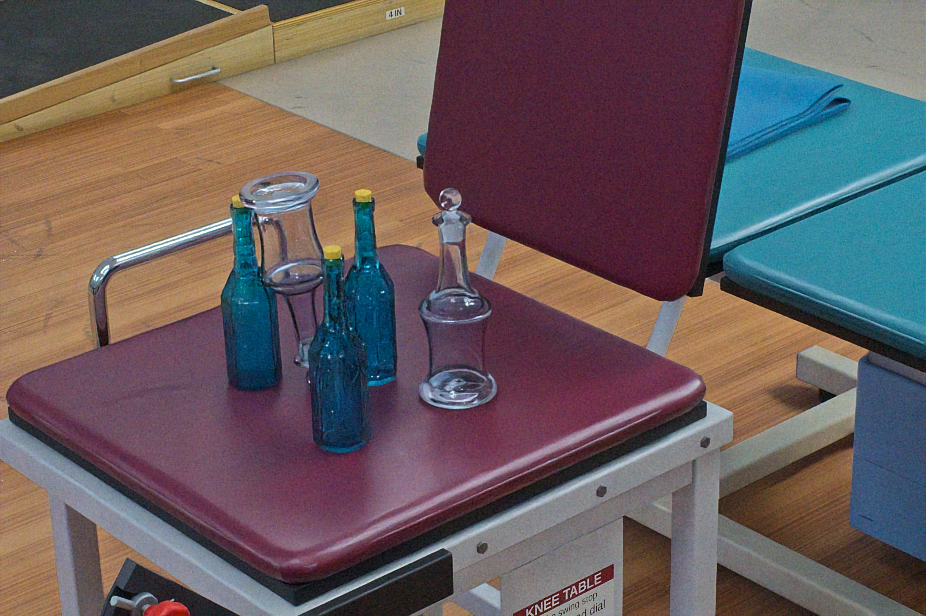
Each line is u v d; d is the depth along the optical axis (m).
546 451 2.370
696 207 2.483
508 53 2.668
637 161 2.530
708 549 2.614
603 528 2.483
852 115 3.540
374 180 4.844
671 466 2.504
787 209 3.216
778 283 3.004
